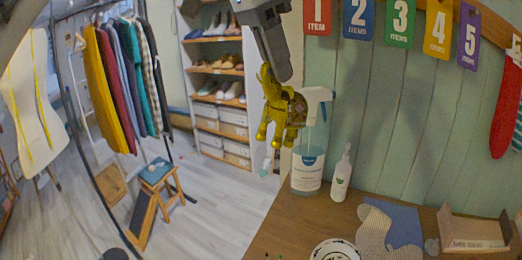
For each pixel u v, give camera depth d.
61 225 1.221
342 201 0.508
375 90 0.426
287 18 0.455
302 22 0.443
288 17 0.453
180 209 1.602
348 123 0.493
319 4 0.373
